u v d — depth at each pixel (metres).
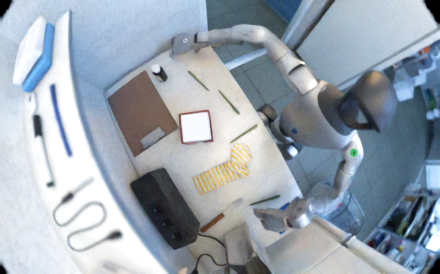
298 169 1.490
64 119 0.179
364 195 1.474
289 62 0.396
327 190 0.468
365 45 0.721
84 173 0.175
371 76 0.209
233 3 1.591
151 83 0.657
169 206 0.492
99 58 0.487
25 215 0.118
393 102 0.183
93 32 0.361
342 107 0.310
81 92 0.483
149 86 0.657
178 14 0.521
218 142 0.649
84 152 0.177
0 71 0.093
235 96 0.659
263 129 0.652
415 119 1.542
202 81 0.661
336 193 0.438
